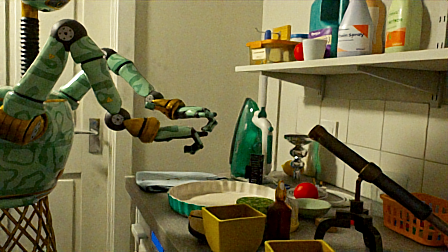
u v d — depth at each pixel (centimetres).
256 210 76.3
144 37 172.0
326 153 142.9
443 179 99.6
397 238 90.0
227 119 189.0
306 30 155.7
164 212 101.9
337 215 76.7
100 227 180.5
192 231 81.3
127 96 171.0
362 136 126.1
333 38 118.0
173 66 177.6
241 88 189.6
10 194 101.4
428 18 104.5
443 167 99.6
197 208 94.8
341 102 135.5
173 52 176.9
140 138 95.3
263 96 170.8
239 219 71.1
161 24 173.8
